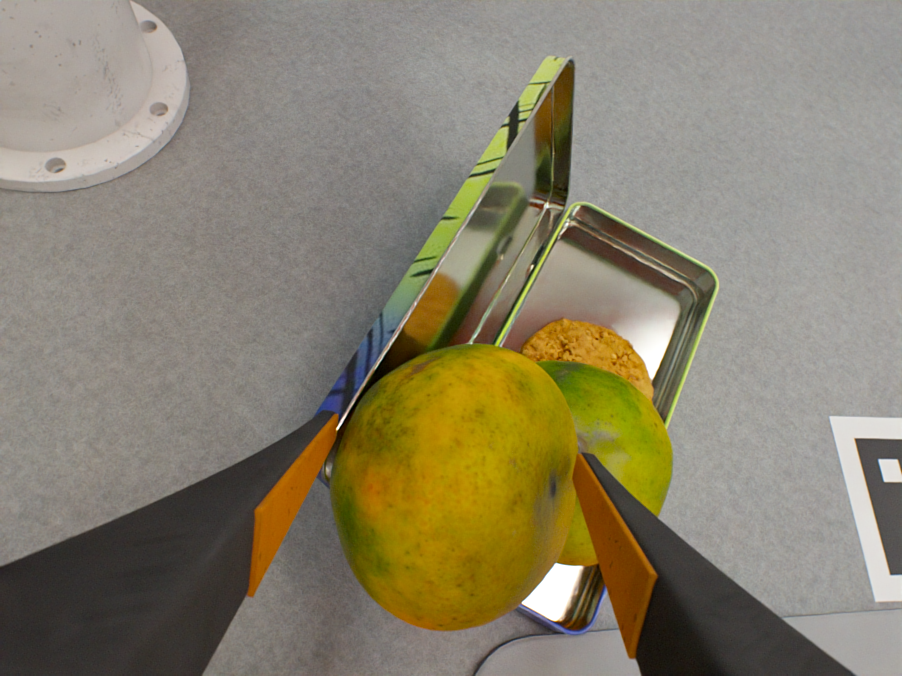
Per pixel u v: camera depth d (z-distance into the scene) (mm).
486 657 236
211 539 85
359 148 316
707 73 380
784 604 265
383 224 302
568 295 302
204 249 282
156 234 280
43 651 58
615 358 284
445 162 322
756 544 273
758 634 83
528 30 368
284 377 266
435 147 325
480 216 232
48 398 247
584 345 284
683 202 338
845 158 372
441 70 345
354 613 236
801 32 409
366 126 322
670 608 91
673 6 398
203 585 79
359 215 302
